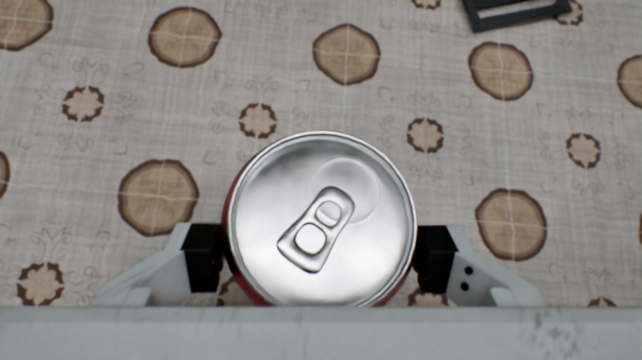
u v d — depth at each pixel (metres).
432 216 0.257
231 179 0.253
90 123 0.254
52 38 0.265
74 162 0.247
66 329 0.089
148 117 0.258
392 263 0.134
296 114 0.268
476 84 0.284
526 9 0.294
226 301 0.235
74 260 0.232
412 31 0.291
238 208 0.135
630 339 0.091
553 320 0.095
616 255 0.262
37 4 0.271
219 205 0.248
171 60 0.269
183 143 0.256
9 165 0.243
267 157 0.140
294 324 0.092
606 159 0.279
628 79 0.297
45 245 0.233
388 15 0.293
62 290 0.228
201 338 0.088
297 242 0.133
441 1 0.300
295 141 0.141
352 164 0.141
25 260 0.230
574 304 0.251
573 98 0.288
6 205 0.237
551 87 0.289
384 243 0.135
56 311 0.094
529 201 0.266
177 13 0.279
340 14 0.290
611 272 0.259
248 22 0.282
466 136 0.274
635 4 0.315
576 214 0.267
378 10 0.293
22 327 0.089
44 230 0.236
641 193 0.275
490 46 0.294
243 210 0.134
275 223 0.134
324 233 0.133
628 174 0.278
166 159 0.253
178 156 0.254
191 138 0.257
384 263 0.134
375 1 0.295
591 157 0.279
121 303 0.106
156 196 0.246
